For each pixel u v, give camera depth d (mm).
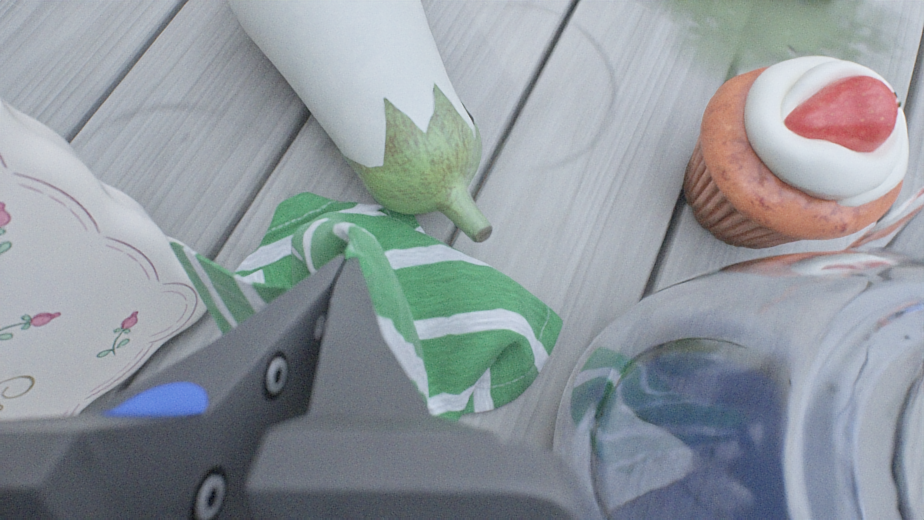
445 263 218
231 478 79
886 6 292
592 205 246
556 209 245
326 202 231
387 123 197
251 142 248
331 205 232
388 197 207
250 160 245
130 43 261
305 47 201
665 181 252
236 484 81
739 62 277
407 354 162
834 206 193
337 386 78
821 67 191
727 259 242
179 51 261
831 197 189
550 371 222
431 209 215
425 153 196
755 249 242
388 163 198
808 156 183
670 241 245
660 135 260
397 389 77
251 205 239
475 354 203
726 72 275
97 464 54
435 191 205
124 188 238
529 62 269
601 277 236
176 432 66
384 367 82
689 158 257
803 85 190
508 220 242
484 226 204
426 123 197
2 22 261
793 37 280
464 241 238
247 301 133
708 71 273
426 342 215
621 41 276
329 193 242
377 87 198
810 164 183
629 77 269
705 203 231
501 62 268
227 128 249
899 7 292
